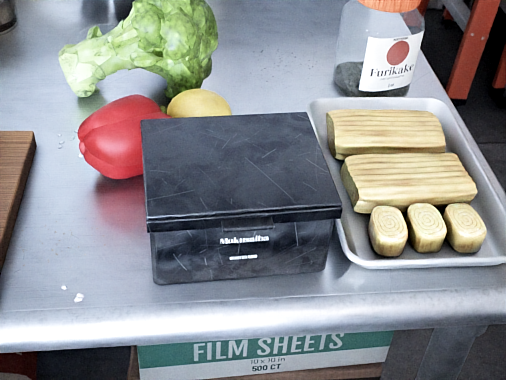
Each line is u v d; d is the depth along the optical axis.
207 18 0.720
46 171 0.660
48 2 0.934
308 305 0.552
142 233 0.602
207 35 0.729
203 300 0.548
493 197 0.634
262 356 0.752
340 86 0.800
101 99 0.760
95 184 0.649
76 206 0.624
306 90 0.799
